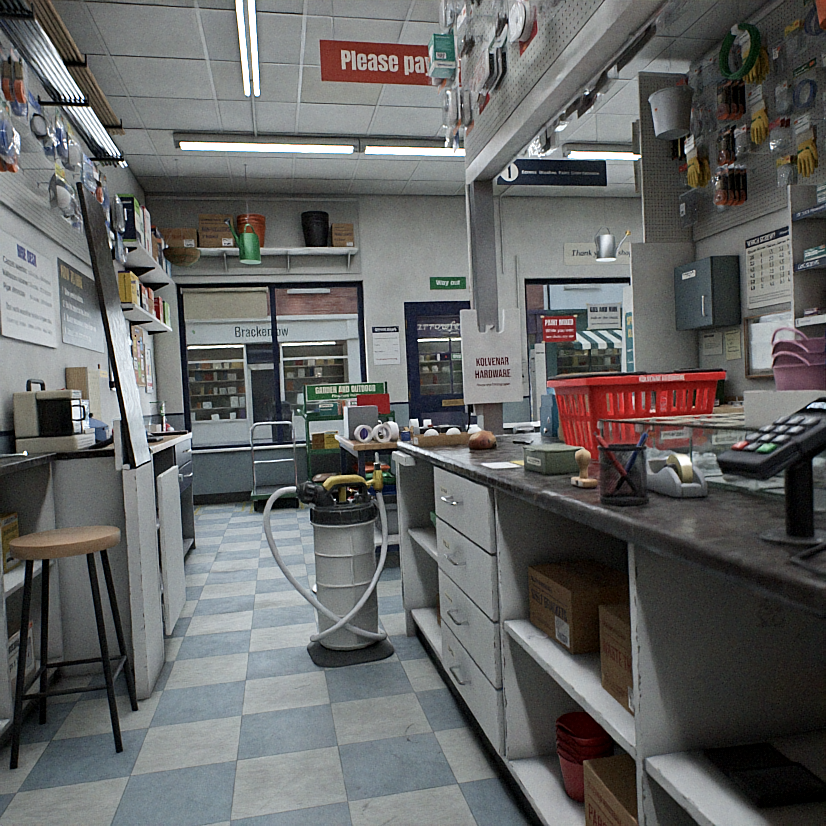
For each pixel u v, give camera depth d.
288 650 2.931
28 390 3.216
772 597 0.741
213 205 7.249
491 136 2.697
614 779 1.299
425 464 3.026
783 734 1.124
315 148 5.850
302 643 3.008
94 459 2.758
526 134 2.460
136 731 2.263
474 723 2.175
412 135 5.927
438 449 2.486
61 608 2.746
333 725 2.241
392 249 7.654
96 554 2.767
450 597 2.205
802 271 3.573
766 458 0.801
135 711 2.413
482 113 2.792
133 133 5.598
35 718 2.395
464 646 2.063
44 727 2.323
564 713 1.781
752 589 0.772
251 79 4.607
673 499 1.191
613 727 1.176
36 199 3.689
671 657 1.081
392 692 2.468
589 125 5.885
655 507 1.123
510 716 1.752
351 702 2.403
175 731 2.251
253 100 5.035
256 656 2.880
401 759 2.012
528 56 2.286
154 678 2.629
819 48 3.704
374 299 7.627
